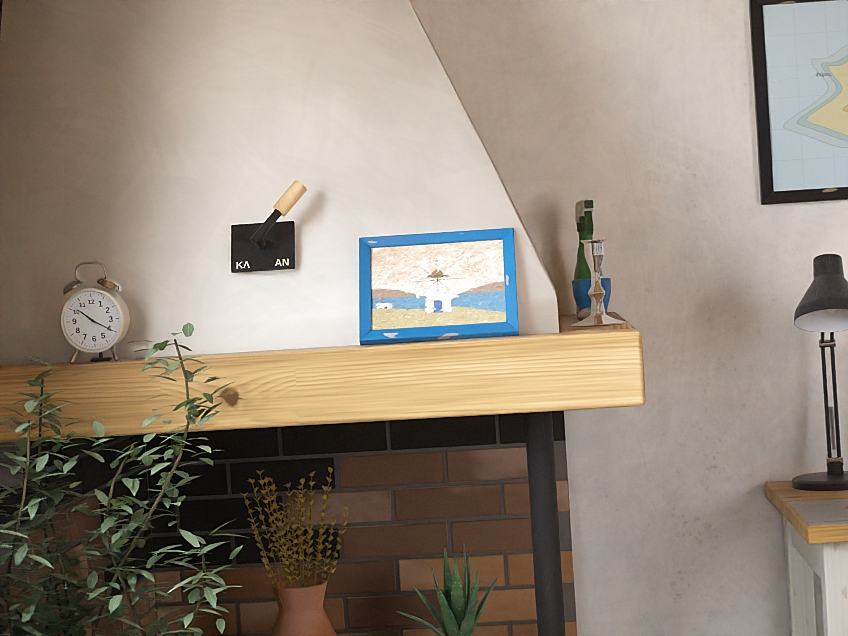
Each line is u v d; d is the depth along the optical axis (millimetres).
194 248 2841
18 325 2822
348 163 2869
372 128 2888
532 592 3624
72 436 2448
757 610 3643
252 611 3667
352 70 2931
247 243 2813
